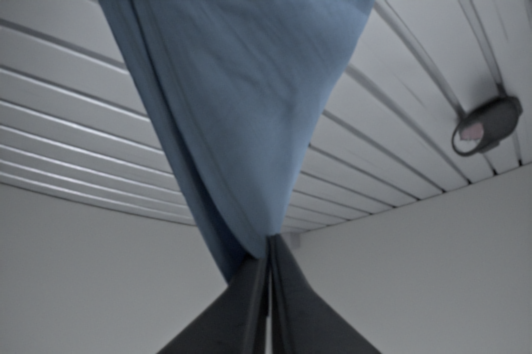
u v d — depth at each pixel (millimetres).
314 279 746
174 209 591
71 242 515
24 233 458
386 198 583
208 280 688
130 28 59
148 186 481
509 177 482
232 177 82
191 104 75
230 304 57
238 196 81
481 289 473
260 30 116
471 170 473
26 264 444
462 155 308
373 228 673
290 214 646
